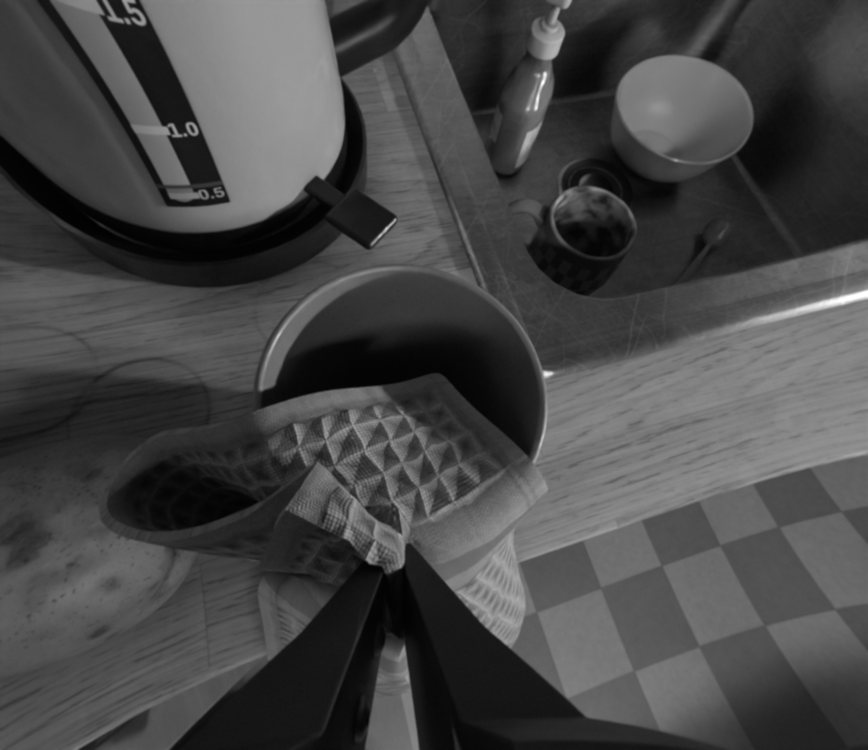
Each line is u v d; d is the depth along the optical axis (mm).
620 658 1065
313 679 69
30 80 182
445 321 175
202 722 759
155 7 164
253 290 268
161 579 171
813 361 299
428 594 93
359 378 215
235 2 173
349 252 285
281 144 220
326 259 281
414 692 95
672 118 586
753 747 1051
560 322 284
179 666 203
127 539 160
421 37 355
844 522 1249
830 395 292
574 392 271
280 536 106
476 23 489
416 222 299
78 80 178
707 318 296
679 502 256
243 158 213
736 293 308
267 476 120
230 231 242
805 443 278
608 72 592
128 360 245
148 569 165
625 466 259
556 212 458
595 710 1024
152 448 139
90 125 191
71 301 252
